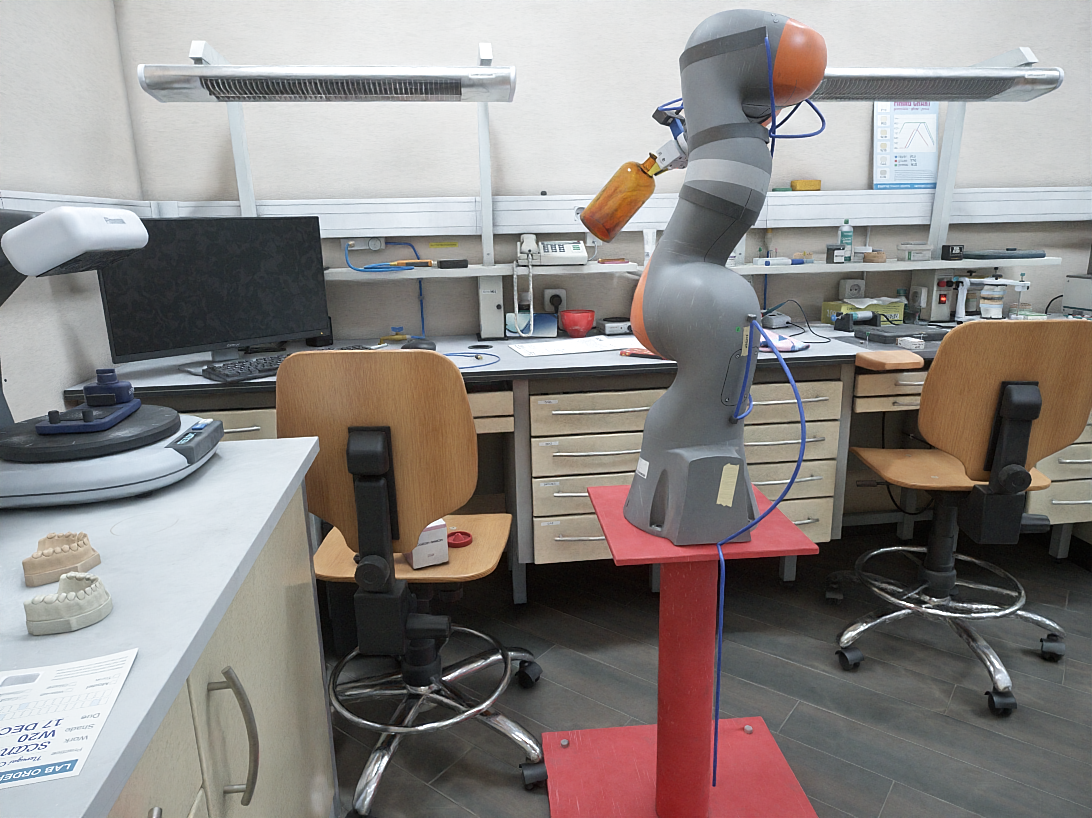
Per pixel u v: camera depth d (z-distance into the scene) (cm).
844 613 222.7
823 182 243.6
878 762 161.6
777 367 193.6
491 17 218.7
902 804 149.9
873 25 233.4
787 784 154.2
